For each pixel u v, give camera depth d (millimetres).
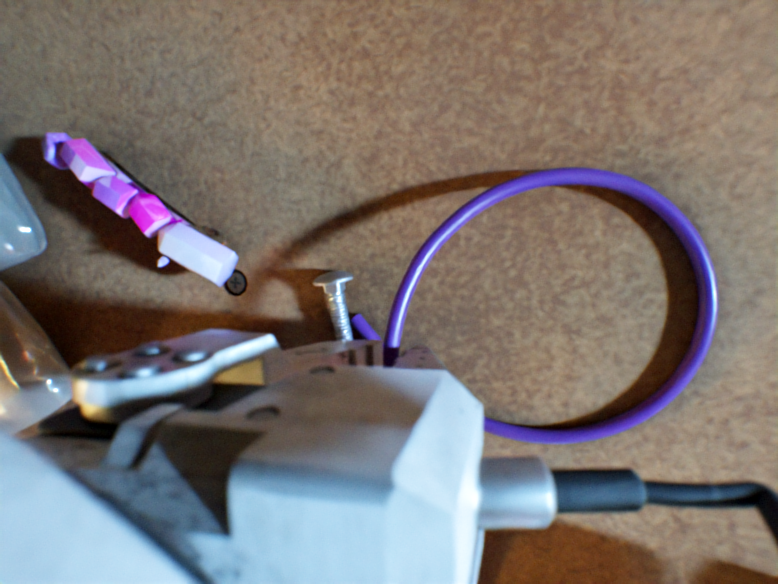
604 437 160
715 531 158
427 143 165
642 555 166
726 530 158
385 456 56
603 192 152
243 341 99
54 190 211
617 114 148
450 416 73
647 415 154
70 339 221
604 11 145
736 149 141
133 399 76
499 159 159
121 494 63
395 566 52
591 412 163
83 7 193
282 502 54
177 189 195
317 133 175
